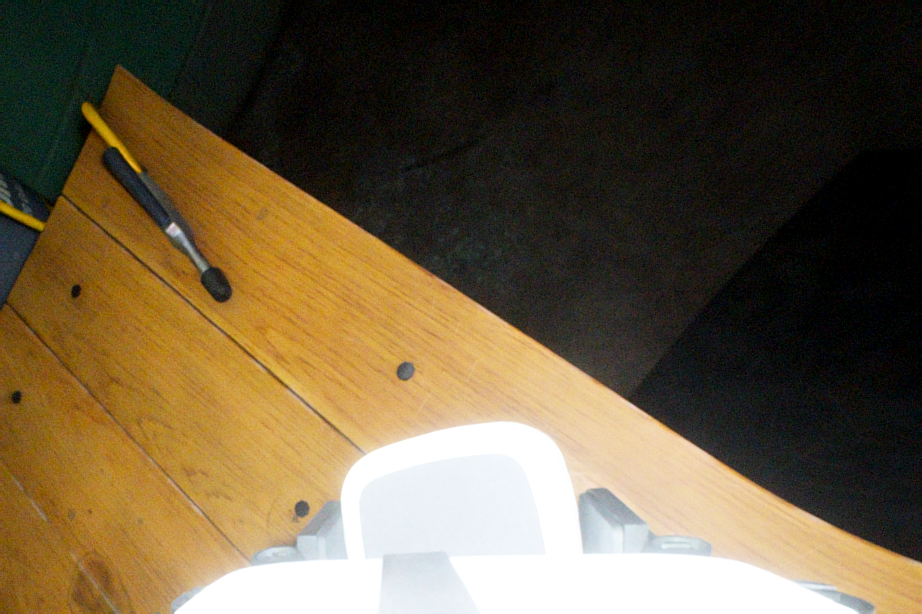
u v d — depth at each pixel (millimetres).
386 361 438
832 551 316
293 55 1577
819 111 1082
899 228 1023
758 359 1068
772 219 1083
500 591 79
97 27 1329
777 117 1101
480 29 1346
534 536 139
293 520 467
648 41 1197
